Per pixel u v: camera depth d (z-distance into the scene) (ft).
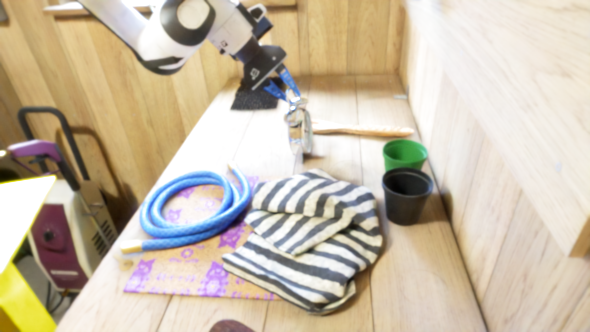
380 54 4.261
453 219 2.214
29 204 2.697
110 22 2.265
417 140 3.054
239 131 3.369
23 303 2.954
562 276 1.130
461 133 2.086
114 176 5.743
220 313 1.814
